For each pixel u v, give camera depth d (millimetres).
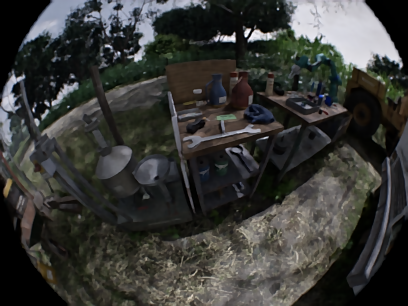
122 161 621
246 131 547
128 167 643
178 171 1092
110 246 681
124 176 619
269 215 964
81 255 440
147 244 789
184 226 955
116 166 586
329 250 462
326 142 1269
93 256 512
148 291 415
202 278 577
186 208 818
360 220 462
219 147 510
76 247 483
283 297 290
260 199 1112
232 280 545
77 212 856
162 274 581
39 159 125
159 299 370
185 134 567
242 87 687
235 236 859
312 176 1205
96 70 601
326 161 1338
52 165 263
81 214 857
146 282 487
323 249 508
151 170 710
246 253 723
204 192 750
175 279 557
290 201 1029
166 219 802
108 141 602
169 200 839
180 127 619
